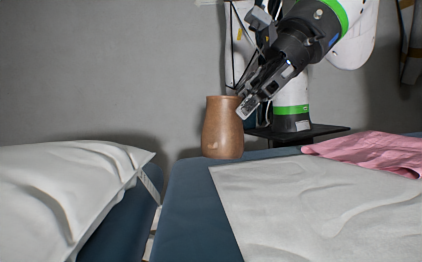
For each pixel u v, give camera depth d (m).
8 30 1.412
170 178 0.569
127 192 0.474
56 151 0.341
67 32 1.437
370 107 1.649
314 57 0.466
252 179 0.468
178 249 0.283
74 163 0.314
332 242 0.263
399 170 0.428
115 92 1.509
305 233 0.283
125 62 1.487
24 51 1.435
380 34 1.581
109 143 0.458
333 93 1.615
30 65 1.449
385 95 1.645
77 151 0.356
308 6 0.430
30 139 1.511
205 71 1.531
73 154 0.341
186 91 1.541
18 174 0.252
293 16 0.420
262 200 0.377
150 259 0.293
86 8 1.426
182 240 0.300
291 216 0.323
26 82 1.461
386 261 0.228
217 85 1.550
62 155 0.328
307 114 0.995
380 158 0.490
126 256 0.313
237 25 0.871
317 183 0.417
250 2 0.844
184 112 1.559
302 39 0.430
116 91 1.508
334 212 0.321
